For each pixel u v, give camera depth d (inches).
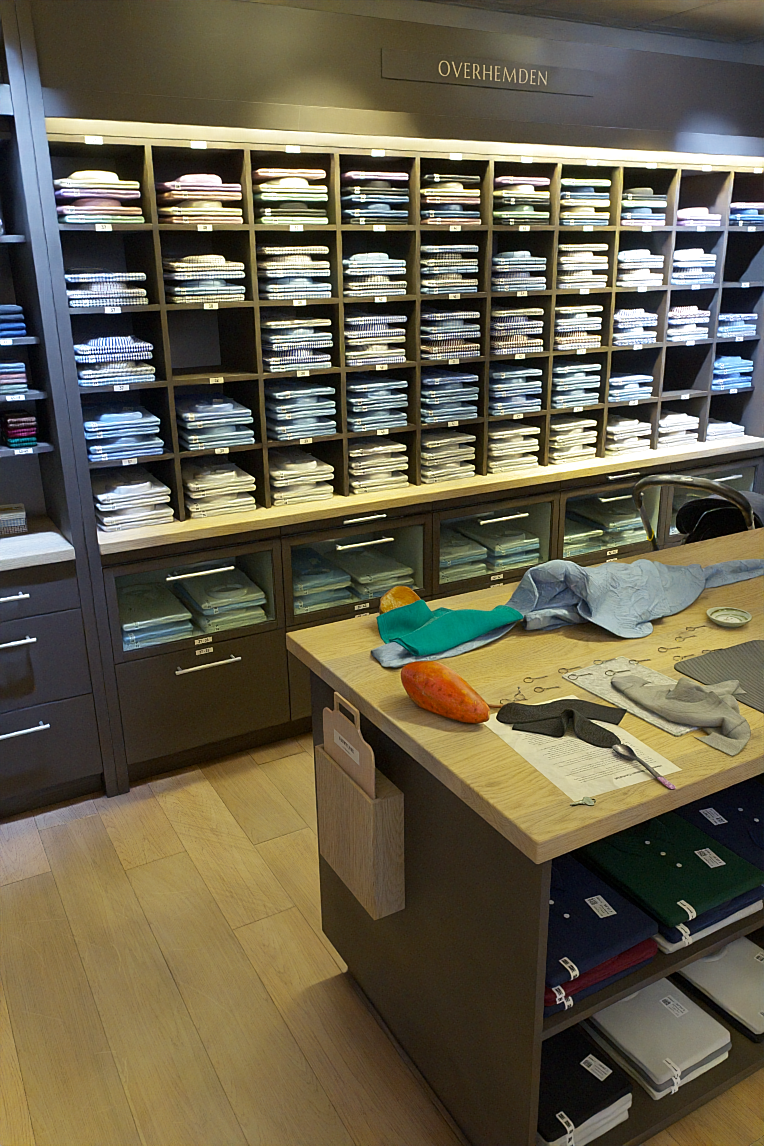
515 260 131.72
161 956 91.96
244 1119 74.17
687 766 57.16
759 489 167.58
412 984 72.30
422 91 117.34
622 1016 74.73
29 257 99.42
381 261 121.47
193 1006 85.64
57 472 108.56
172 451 115.15
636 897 65.90
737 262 163.16
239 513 121.22
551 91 126.46
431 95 118.10
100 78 98.77
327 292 118.75
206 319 126.26
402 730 62.40
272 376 118.31
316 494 127.01
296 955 91.73
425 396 131.89
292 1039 81.76
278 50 107.10
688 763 57.50
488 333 132.90
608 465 146.08
